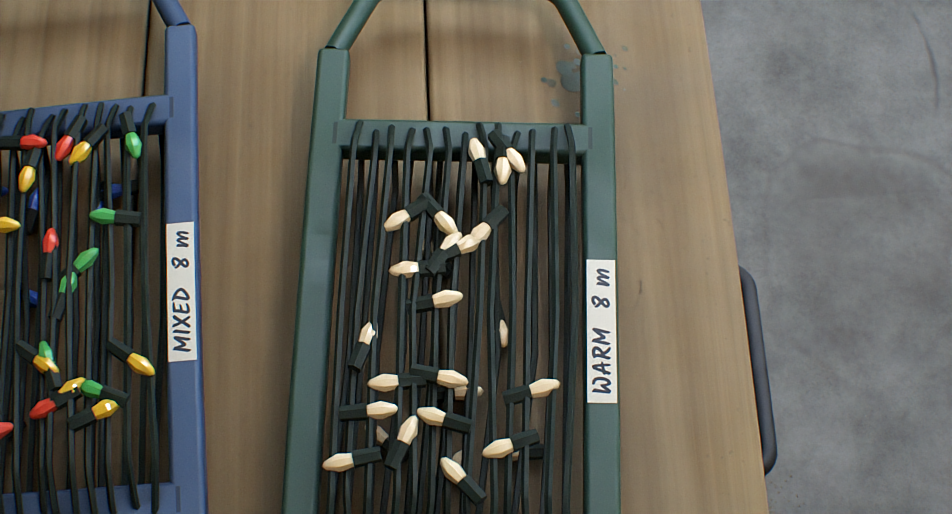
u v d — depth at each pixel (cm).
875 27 190.2
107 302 70.3
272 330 75.5
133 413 73.6
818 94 185.7
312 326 71.5
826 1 191.9
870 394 168.5
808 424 166.9
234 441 73.0
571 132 75.2
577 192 79.0
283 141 80.3
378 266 70.9
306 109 81.1
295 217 78.3
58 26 83.5
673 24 83.6
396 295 76.4
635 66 82.4
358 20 79.3
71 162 73.3
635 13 83.9
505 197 78.8
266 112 81.0
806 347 170.9
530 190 72.8
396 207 77.3
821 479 164.1
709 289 76.6
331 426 67.7
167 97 77.0
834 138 182.9
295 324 71.7
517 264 77.2
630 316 76.0
